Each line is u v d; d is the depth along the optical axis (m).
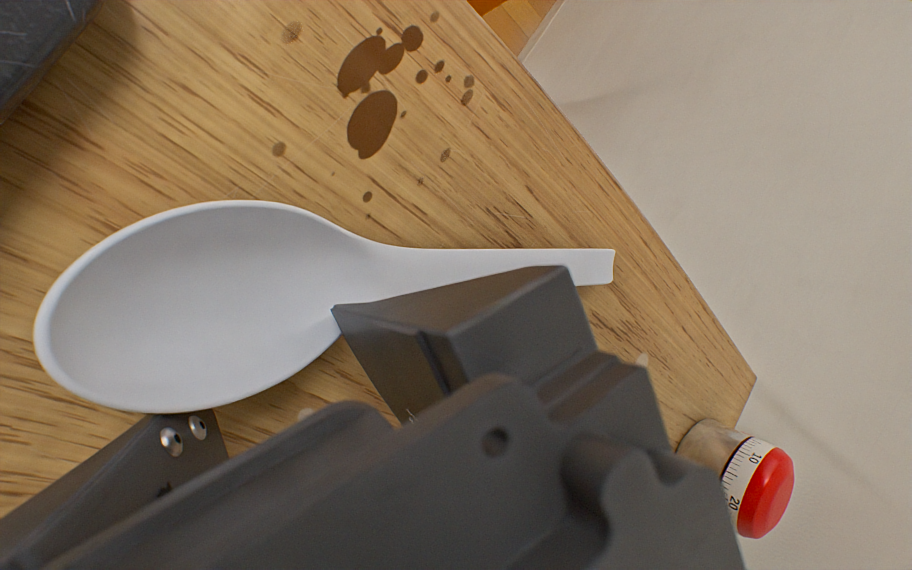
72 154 0.090
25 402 0.093
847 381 0.287
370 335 0.082
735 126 0.485
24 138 0.085
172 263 0.083
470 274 0.146
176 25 0.095
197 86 0.100
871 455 0.259
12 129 0.084
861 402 0.276
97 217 0.094
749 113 0.478
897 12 0.409
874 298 0.300
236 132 0.108
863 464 0.260
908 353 0.272
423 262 0.138
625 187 0.576
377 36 0.122
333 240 0.118
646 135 0.598
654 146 0.574
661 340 0.233
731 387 0.301
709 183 0.473
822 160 0.384
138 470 0.060
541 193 0.167
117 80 0.092
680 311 0.239
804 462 0.281
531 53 1.106
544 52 1.045
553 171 0.168
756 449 0.239
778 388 0.318
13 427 0.093
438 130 0.139
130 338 0.076
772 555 0.268
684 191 0.495
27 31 0.072
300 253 0.115
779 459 0.231
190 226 0.081
